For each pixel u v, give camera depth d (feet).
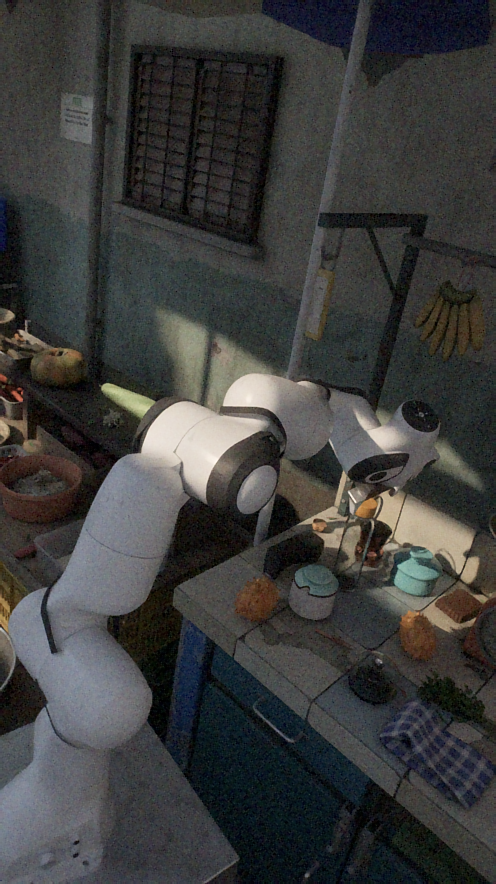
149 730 3.821
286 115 7.827
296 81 7.620
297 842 4.580
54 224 11.923
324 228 4.338
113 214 10.633
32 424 7.321
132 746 3.711
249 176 8.382
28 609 2.830
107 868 3.108
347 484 5.792
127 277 10.755
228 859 3.227
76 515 6.198
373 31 5.973
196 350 9.964
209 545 6.078
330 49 7.218
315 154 7.668
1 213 12.275
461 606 4.915
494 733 3.956
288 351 8.666
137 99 9.484
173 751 5.477
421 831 3.933
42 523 6.009
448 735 3.858
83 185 11.026
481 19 5.760
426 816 3.522
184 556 5.873
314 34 6.077
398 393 7.624
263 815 4.799
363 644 4.484
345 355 8.030
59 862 3.065
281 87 7.785
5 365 7.387
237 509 2.554
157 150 9.507
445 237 6.791
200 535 6.022
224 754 4.978
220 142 8.587
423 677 4.288
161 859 3.181
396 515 5.608
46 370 6.874
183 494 2.717
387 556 5.463
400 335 7.428
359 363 7.912
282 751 4.482
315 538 5.167
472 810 3.473
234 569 5.016
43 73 11.088
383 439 3.564
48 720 2.879
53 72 10.884
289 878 4.751
